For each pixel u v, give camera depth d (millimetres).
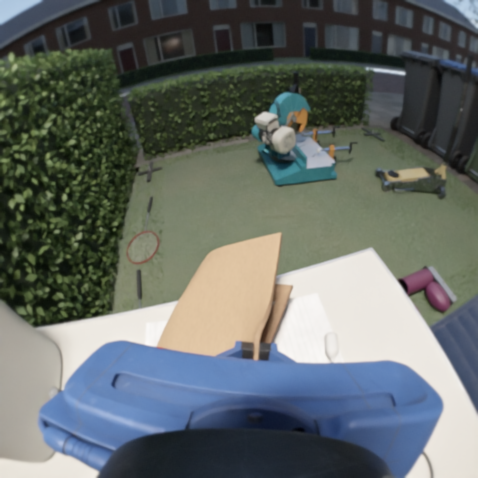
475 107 1446
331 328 287
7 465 136
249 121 2394
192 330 244
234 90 2132
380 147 2208
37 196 721
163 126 2199
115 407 80
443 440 157
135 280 1264
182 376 115
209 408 82
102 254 1348
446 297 901
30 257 633
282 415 79
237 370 127
